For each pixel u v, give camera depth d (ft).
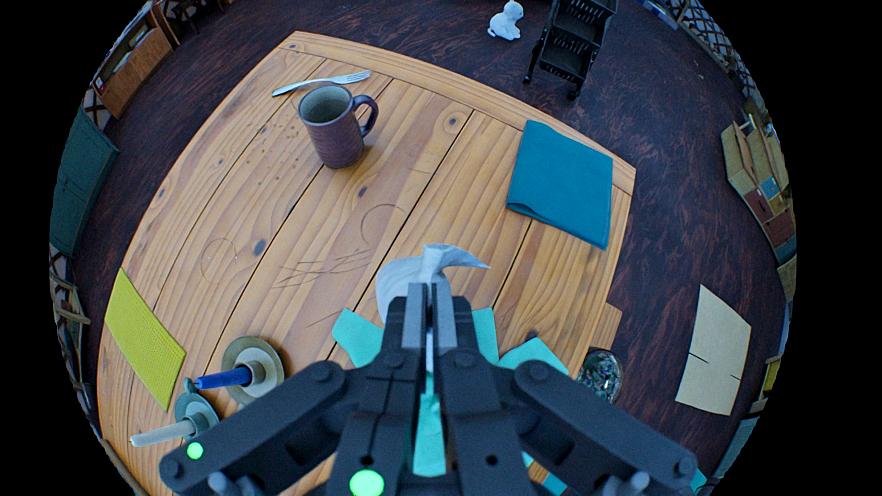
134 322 1.168
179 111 4.537
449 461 0.192
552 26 3.756
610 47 5.349
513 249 1.342
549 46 4.219
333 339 1.222
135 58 3.851
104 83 3.356
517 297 1.287
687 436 3.131
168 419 1.053
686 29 6.981
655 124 4.714
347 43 1.685
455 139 1.499
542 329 1.252
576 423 0.176
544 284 1.304
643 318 3.700
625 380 3.467
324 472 1.062
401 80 1.594
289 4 5.487
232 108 1.538
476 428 0.167
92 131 2.925
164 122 4.478
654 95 4.988
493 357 1.201
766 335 3.529
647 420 3.286
